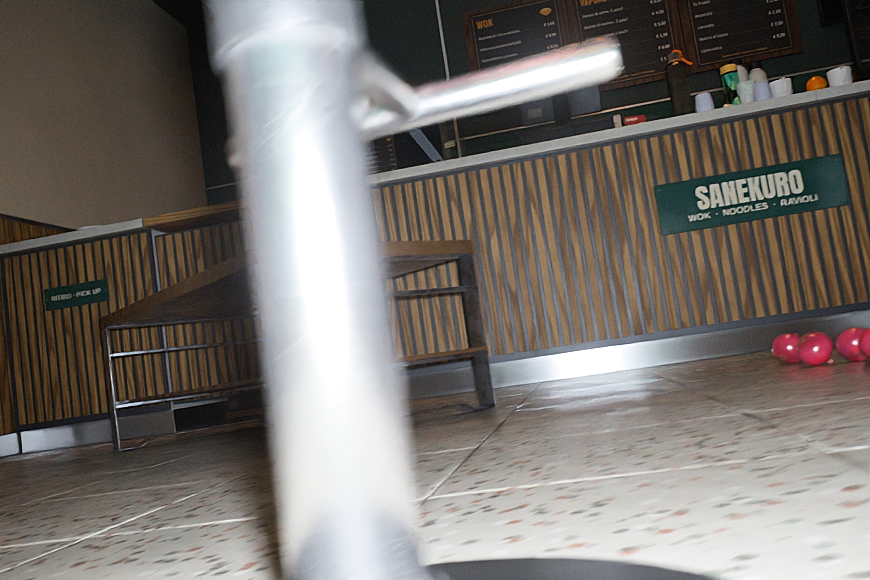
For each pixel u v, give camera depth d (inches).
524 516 26.00
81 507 46.49
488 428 58.71
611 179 122.98
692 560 18.43
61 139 166.82
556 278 123.54
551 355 124.37
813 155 118.06
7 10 156.25
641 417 50.94
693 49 206.75
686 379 80.65
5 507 52.72
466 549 22.68
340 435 11.88
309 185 12.24
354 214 12.52
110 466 76.63
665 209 120.87
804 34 203.22
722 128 120.43
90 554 30.65
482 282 125.93
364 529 11.78
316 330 12.01
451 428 63.35
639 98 209.82
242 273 71.47
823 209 117.31
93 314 137.76
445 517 27.77
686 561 18.42
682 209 120.41
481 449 46.20
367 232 12.69
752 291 118.09
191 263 136.20
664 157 122.01
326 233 12.20
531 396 90.10
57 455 114.48
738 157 120.01
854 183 116.45
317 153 12.33
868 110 116.78
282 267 12.19
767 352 112.21
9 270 141.36
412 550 12.25
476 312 80.74
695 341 120.54
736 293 118.78
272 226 12.29
